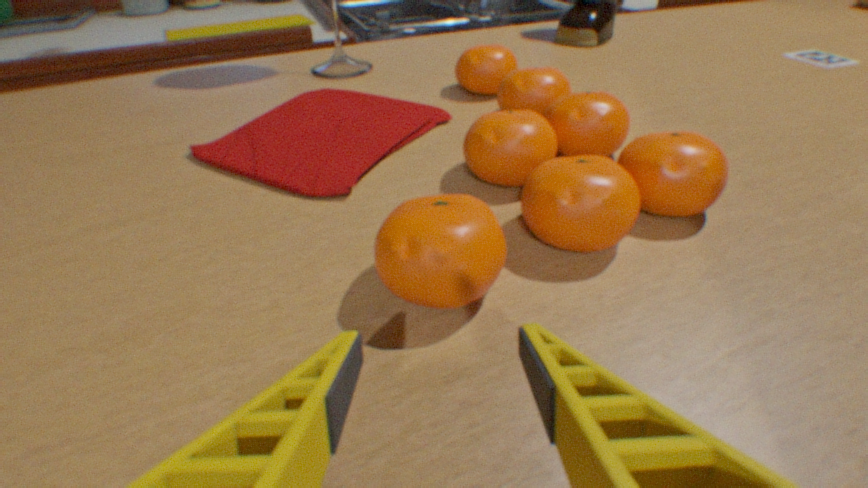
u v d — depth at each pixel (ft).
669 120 1.413
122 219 1.016
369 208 1.031
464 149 1.076
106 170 1.216
